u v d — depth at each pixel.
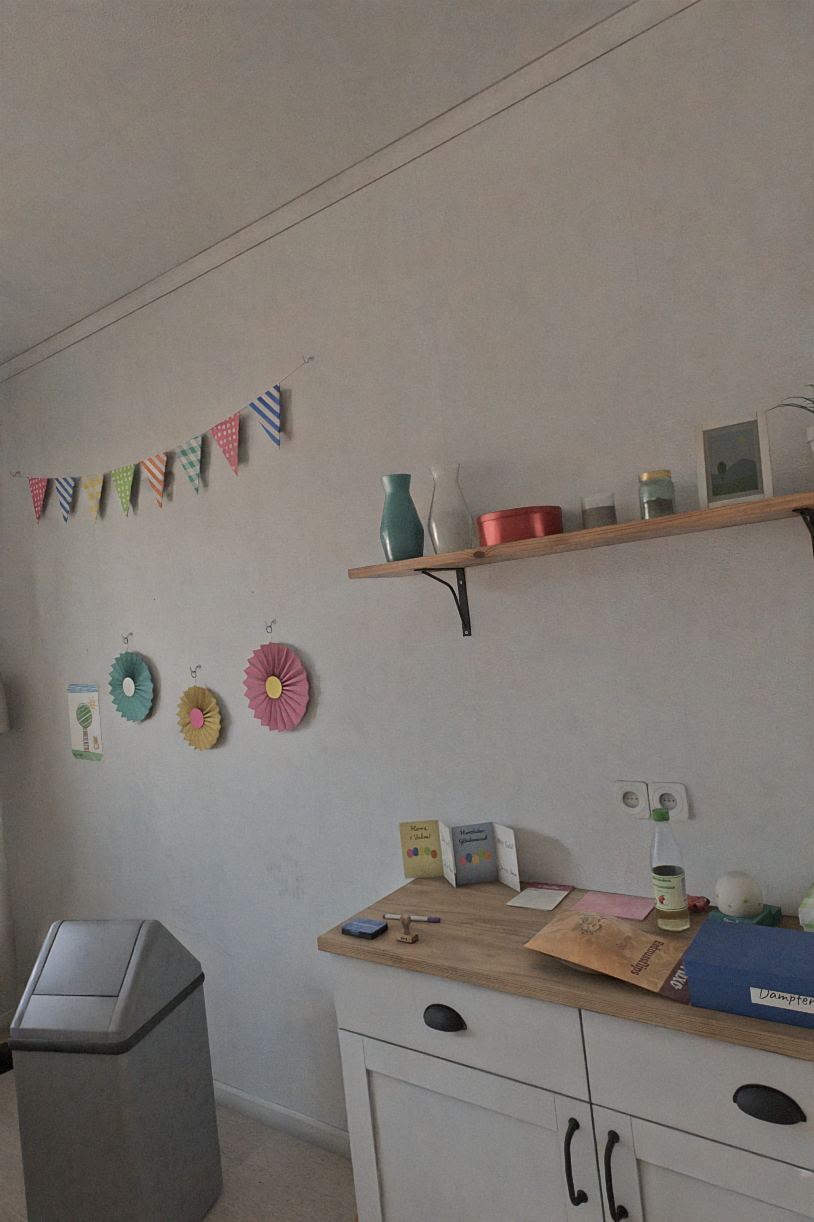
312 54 1.618
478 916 1.702
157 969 2.021
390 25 1.564
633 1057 1.304
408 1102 1.606
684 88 1.568
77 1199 1.916
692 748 1.635
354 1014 1.669
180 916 2.699
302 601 2.270
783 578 1.513
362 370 2.087
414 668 2.047
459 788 1.986
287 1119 2.419
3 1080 2.931
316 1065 2.350
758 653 1.548
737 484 1.440
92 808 2.981
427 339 1.960
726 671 1.586
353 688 2.175
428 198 1.933
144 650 2.730
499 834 1.885
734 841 1.597
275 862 2.404
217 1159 2.191
